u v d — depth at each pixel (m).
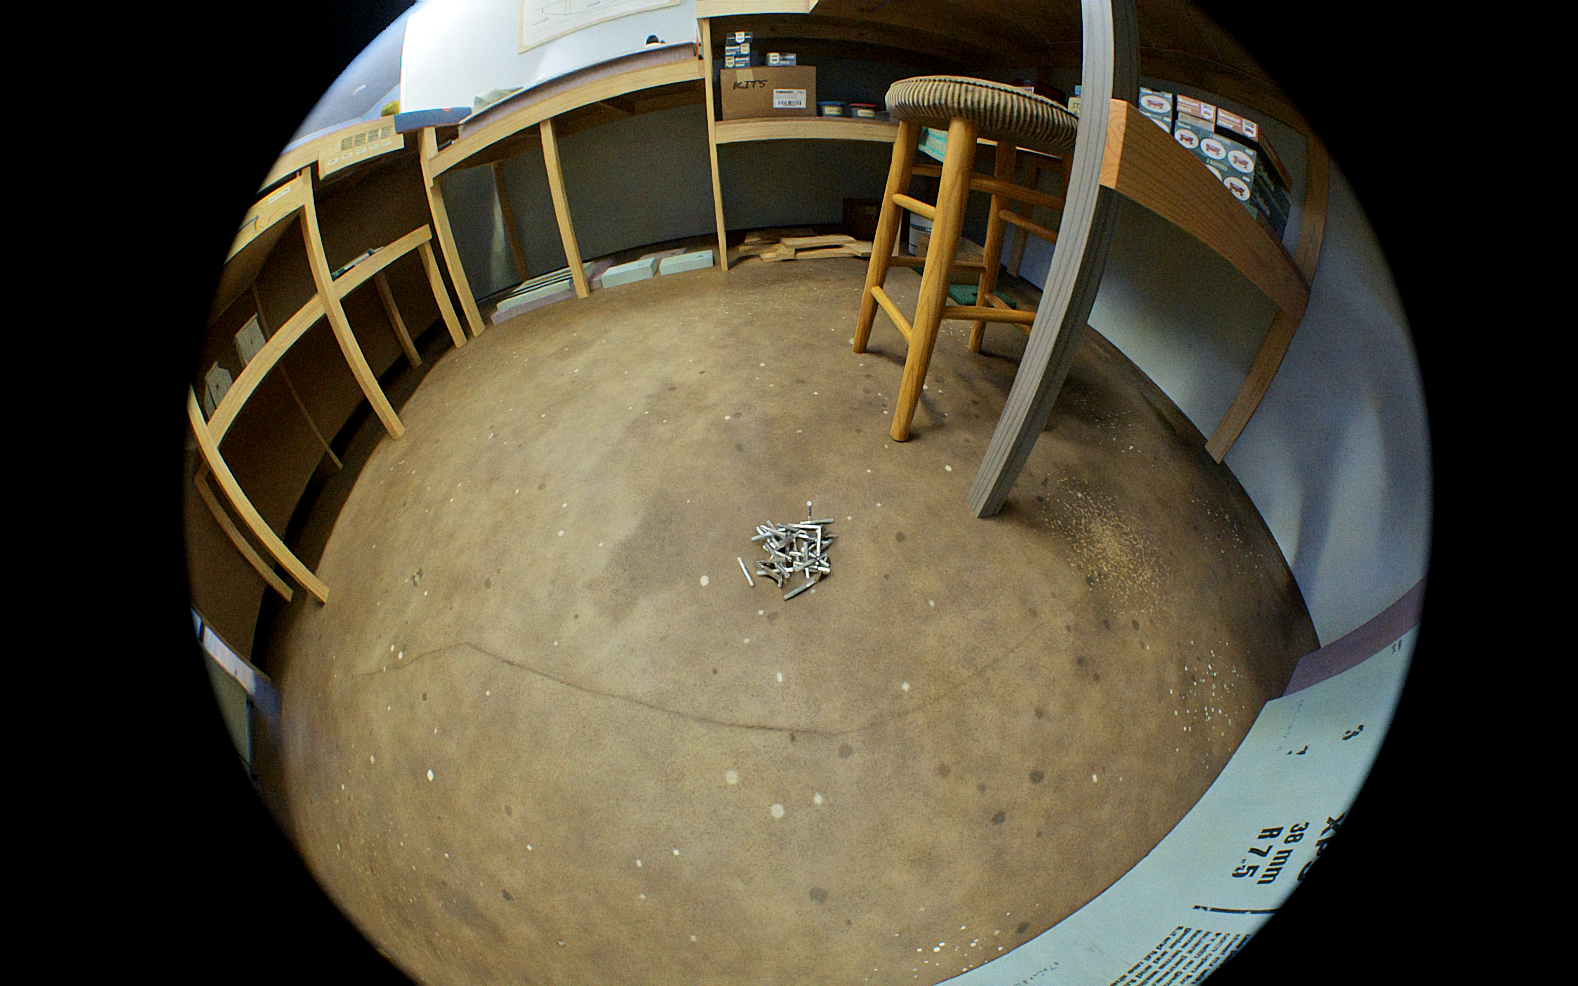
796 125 0.856
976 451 0.615
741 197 1.534
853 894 0.236
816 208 1.643
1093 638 0.397
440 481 0.589
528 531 0.513
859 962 0.177
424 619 0.395
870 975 0.163
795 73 0.714
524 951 0.115
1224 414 0.575
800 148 1.378
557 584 0.458
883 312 0.962
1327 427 0.248
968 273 1.038
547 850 0.233
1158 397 0.778
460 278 0.929
